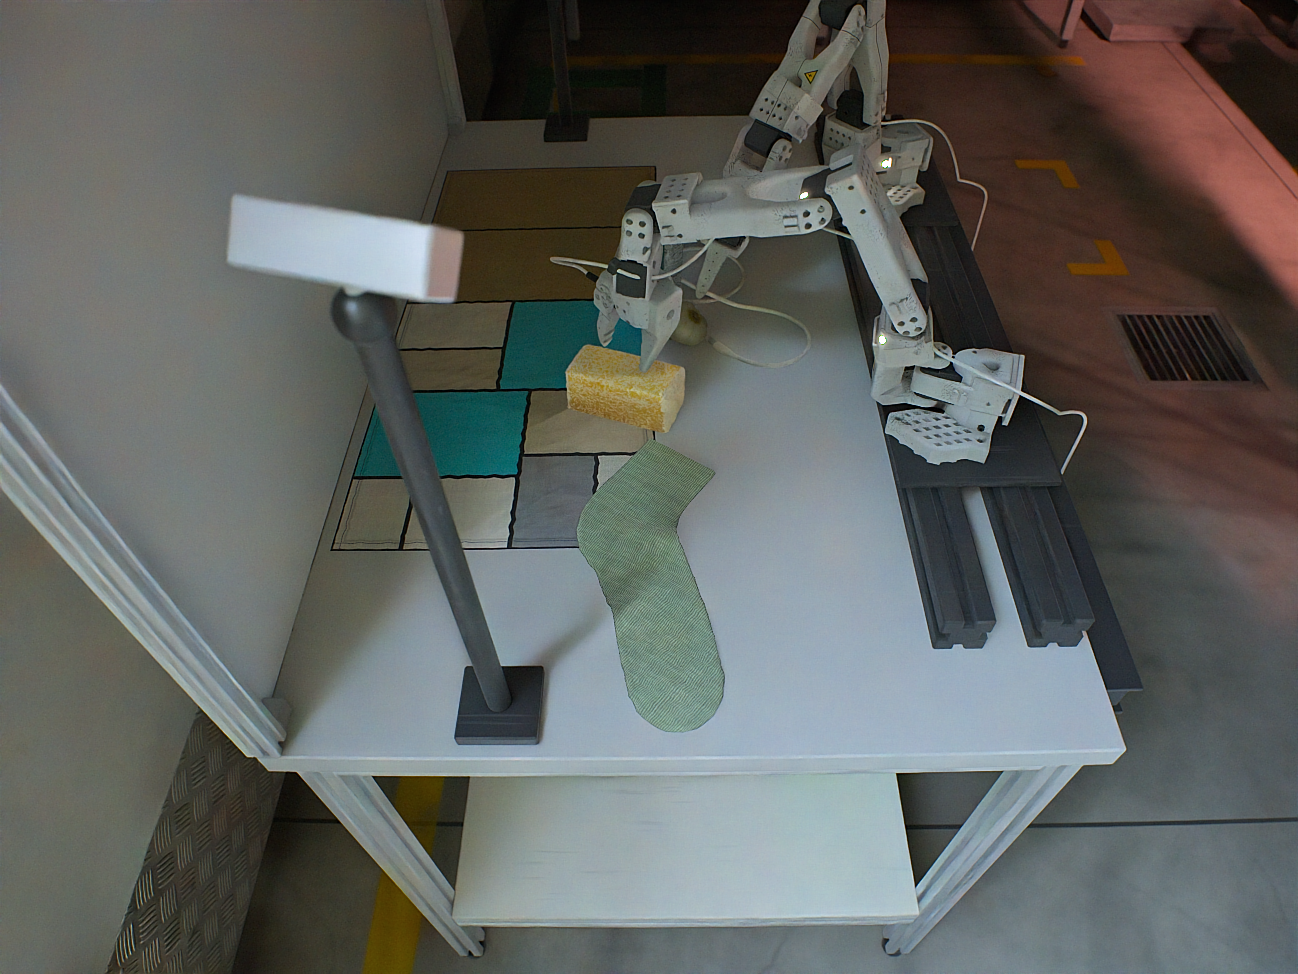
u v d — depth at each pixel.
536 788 1.103
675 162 1.142
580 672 0.662
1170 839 1.258
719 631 0.683
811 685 0.651
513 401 0.854
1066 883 1.224
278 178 0.671
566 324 0.928
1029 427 0.754
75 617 0.872
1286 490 1.684
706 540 0.741
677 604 0.694
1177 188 2.403
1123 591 1.541
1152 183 2.420
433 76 1.126
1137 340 1.986
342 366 0.807
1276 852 1.238
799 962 1.168
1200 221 2.295
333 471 0.783
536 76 2.564
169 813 1.032
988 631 0.646
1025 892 1.218
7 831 0.769
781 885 1.020
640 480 0.779
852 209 0.605
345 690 0.656
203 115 0.557
